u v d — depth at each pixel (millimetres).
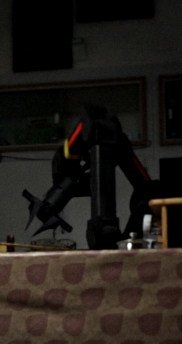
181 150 3627
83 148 1802
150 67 3726
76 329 1201
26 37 3863
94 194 1636
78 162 1864
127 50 3770
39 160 3713
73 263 1221
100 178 1628
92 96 3927
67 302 1211
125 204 3613
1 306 1230
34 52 3844
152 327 1181
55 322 1209
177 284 1185
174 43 3733
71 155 1820
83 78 3779
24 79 3834
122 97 3941
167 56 3728
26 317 1219
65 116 4225
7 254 1245
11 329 1220
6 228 3690
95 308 1202
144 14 3758
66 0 3854
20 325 1219
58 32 3836
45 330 1210
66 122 4218
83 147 1798
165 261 1195
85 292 1209
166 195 4049
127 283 1200
